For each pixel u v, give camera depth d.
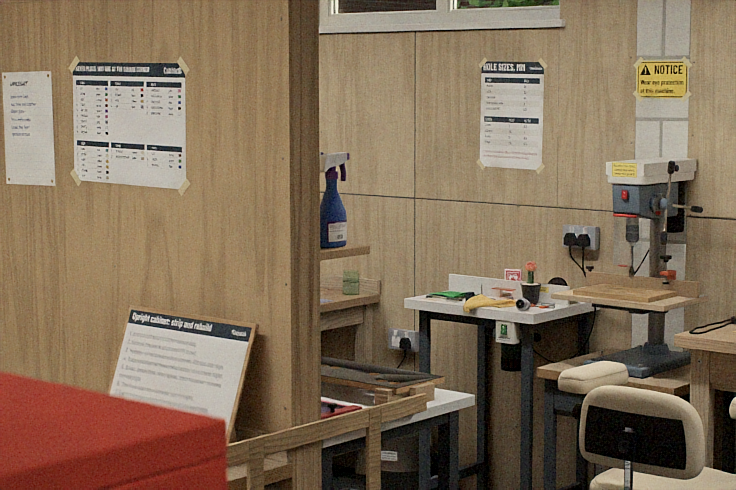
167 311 3.583
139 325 3.631
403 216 6.297
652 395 4.186
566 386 4.495
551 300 5.611
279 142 3.336
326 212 3.515
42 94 3.873
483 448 6.090
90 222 3.793
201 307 3.551
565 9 5.686
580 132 5.691
